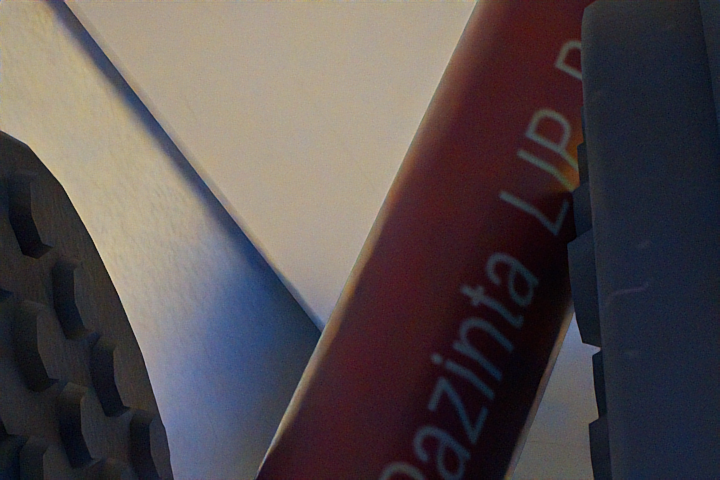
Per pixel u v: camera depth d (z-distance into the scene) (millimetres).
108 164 206
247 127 188
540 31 71
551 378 200
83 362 69
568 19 71
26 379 63
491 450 62
